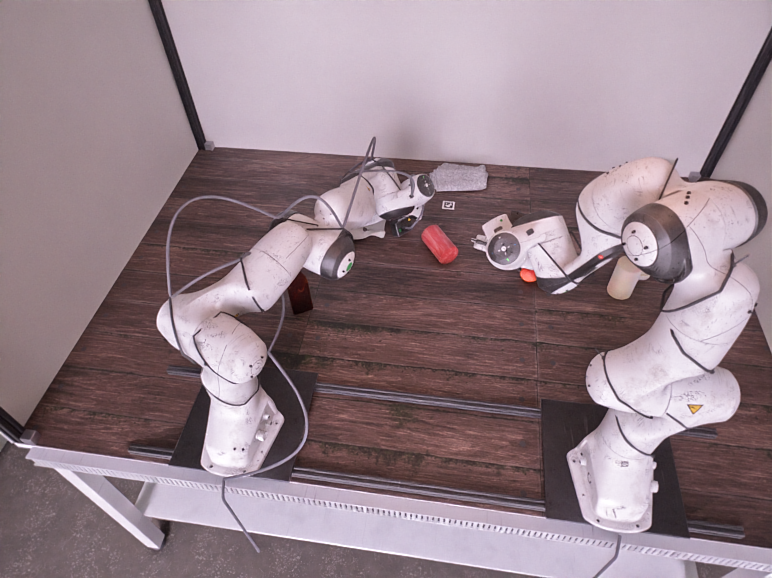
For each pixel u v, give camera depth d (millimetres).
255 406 1248
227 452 1226
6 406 1321
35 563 2033
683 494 1220
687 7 1547
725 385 939
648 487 1132
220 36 1821
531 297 1609
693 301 801
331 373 1458
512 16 1635
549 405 1346
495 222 1303
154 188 1874
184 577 1986
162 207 1933
